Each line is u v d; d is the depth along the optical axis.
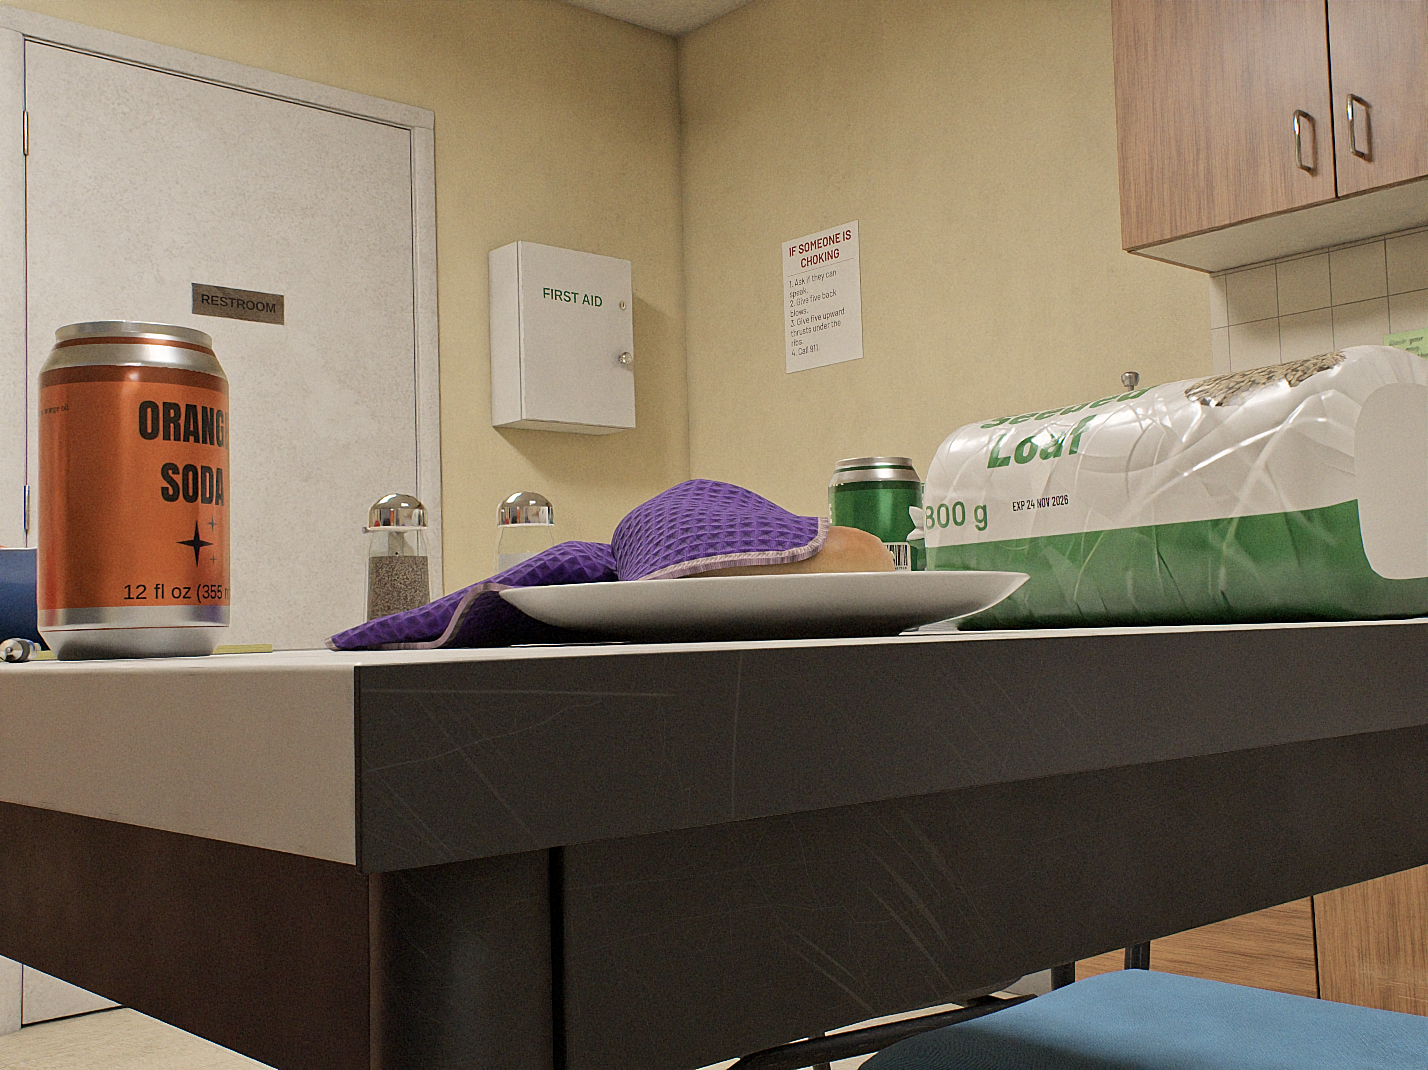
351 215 3.683
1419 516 0.678
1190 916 0.461
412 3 3.844
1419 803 0.571
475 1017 0.285
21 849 0.469
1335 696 0.447
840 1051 1.258
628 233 4.265
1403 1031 1.061
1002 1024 1.108
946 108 3.677
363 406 3.664
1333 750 0.530
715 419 4.277
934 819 0.386
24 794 0.349
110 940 0.413
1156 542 0.727
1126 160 2.922
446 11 3.911
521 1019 0.290
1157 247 2.904
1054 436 0.795
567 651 0.300
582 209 4.161
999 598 0.540
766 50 4.160
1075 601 0.778
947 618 0.541
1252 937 2.390
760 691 0.292
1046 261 3.445
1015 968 0.403
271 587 3.471
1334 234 2.854
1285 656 0.429
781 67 4.113
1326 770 0.525
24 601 1.048
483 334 3.911
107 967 0.414
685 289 4.390
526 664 0.256
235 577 3.416
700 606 0.486
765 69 4.161
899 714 0.318
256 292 3.499
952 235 3.652
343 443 3.621
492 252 3.922
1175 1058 1.021
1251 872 0.487
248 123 3.522
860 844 0.367
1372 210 2.696
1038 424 0.817
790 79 4.086
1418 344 2.816
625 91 4.298
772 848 0.347
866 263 3.859
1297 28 2.672
